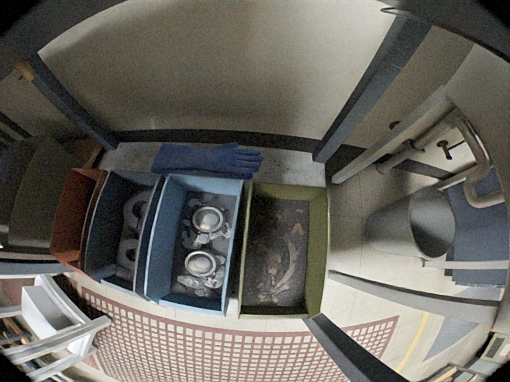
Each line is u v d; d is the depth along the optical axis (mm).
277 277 332
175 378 275
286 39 221
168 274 320
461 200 506
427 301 144
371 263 528
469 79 77
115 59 228
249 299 317
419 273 505
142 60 257
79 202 338
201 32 202
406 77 239
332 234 566
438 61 148
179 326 409
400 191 645
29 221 240
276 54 266
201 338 396
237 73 331
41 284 259
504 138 62
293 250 348
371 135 507
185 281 326
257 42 235
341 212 597
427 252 377
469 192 243
